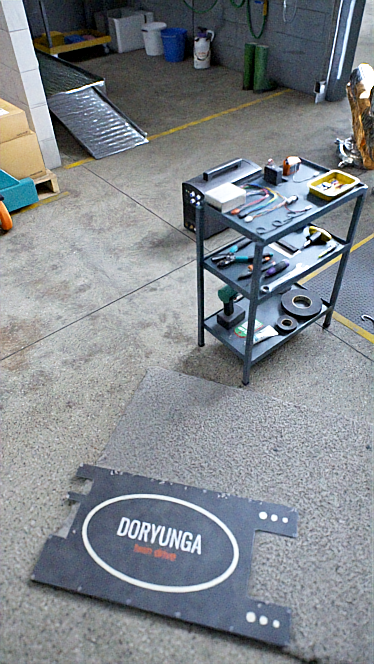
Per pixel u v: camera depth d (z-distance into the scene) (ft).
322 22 11.866
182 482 4.834
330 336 6.361
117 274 7.465
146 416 5.439
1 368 6.093
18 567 4.329
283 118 11.962
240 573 4.191
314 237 5.474
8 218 8.144
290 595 4.065
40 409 5.608
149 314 6.769
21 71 8.719
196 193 7.549
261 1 12.966
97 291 7.173
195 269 7.508
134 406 5.531
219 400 5.569
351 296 6.886
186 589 4.109
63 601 4.117
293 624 3.922
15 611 4.070
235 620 3.929
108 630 3.950
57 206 9.052
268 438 5.193
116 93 13.646
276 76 13.775
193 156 10.495
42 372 6.027
